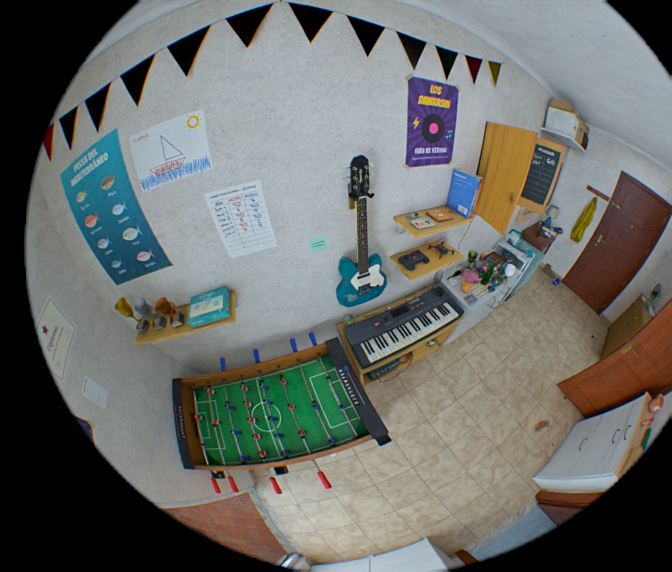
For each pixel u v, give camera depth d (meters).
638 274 1.029
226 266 0.684
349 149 0.659
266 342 1.086
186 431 0.411
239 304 0.821
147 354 0.542
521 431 0.892
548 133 1.174
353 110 0.573
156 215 0.424
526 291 2.277
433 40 0.468
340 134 0.610
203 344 0.838
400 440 1.047
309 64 0.411
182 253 0.549
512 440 0.847
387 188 0.840
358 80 0.507
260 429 0.647
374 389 1.441
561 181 1.990
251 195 0.589
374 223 0.925
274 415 0.737
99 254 0.291
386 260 1.130
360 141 0.658
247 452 0.506
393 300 1.457
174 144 0.352
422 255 1.081
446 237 1.287
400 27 0.401
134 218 0.368
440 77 0.596
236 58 0.296
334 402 0.848
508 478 0.528
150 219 0.414
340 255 0.946
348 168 0.704
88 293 0.246
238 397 0.776
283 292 0.913
